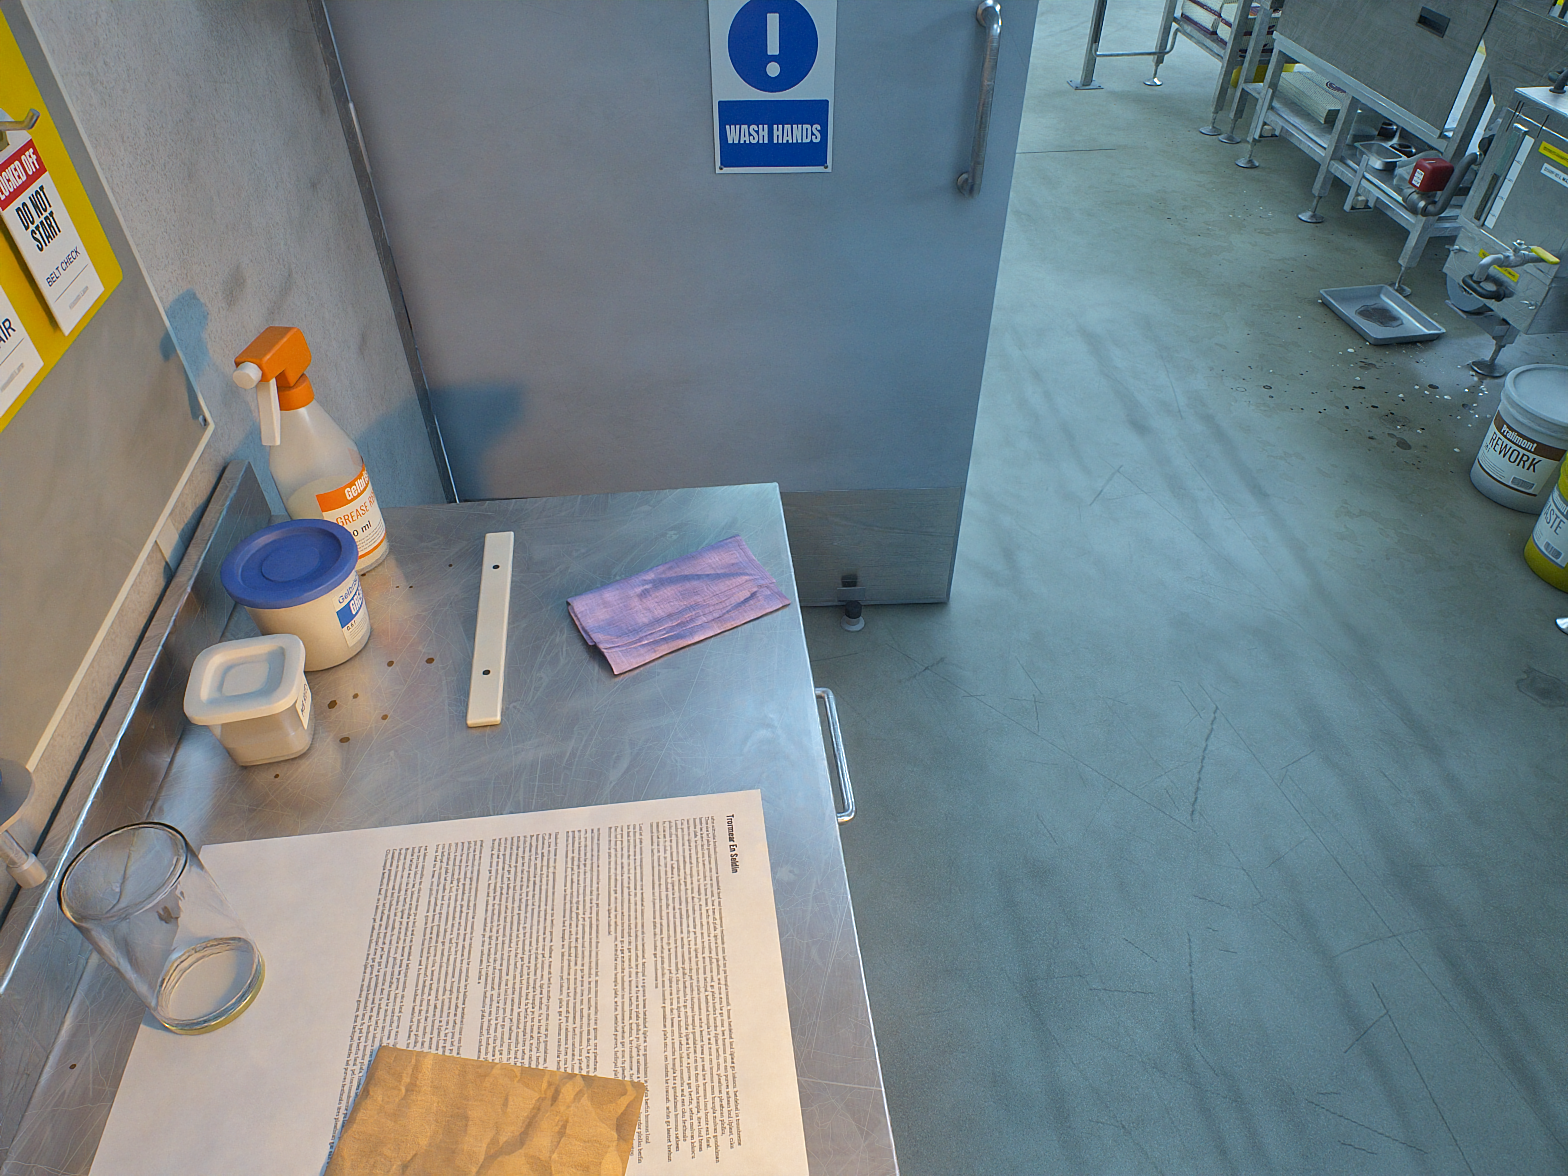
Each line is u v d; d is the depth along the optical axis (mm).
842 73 1518
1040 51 5298
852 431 1941
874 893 1736
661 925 731
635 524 1063
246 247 1116
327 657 901
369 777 826
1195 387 2920
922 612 2239
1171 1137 1456
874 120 1564
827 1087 650
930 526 2103
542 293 1728
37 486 705
